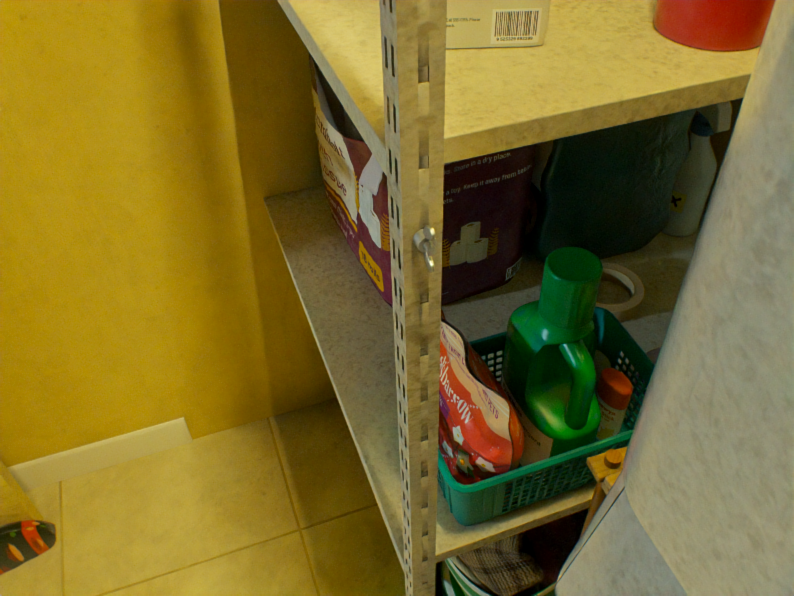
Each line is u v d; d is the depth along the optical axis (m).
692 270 0.273
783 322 0.224
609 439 0.738
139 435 1.522
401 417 0.563
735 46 0.482
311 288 1.077
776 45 0.205
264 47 1.076
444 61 0.353
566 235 1.038
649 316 1.018
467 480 0.767
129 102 1.059
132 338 1.353
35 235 1.146
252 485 1.512
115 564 1.390
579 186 0.982
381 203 0.922
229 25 1.037
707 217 0.261
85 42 0.984
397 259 0.445
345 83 0.465
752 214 0.225
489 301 1.048
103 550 1.412
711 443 0.276
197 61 1.055
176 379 1.462
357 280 1.087
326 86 1.026
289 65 1.108
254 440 1.594
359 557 1.390
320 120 1.039
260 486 1.509
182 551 1.407
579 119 0.441
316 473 1.529
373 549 1.402
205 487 1.511
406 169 0.388
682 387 0.287
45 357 1.311
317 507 1.471
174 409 1.517
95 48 0.993
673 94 0.454
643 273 1.083
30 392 1.353
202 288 1.333
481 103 0.442
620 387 0.795
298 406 1.650
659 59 0.480
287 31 1.072
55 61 0.986
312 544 1.412
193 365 1.453
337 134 0.961
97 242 1.194
